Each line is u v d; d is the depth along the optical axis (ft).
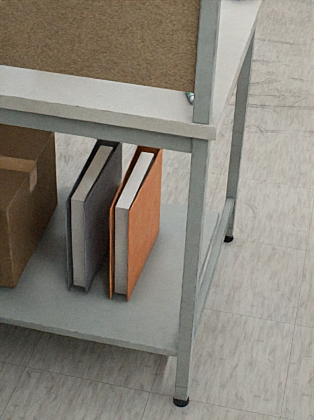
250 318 7.169
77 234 6.226
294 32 12.058
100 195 6.359
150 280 6.638
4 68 5.321
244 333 7.016
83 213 6.022
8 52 4.911
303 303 7.355
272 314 7.222
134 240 6.249
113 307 6.361
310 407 6.378
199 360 6.737
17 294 6.425
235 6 6.314
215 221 7.316
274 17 12.464
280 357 6.804
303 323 7.146
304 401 6.426
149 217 6.643
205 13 4.484
